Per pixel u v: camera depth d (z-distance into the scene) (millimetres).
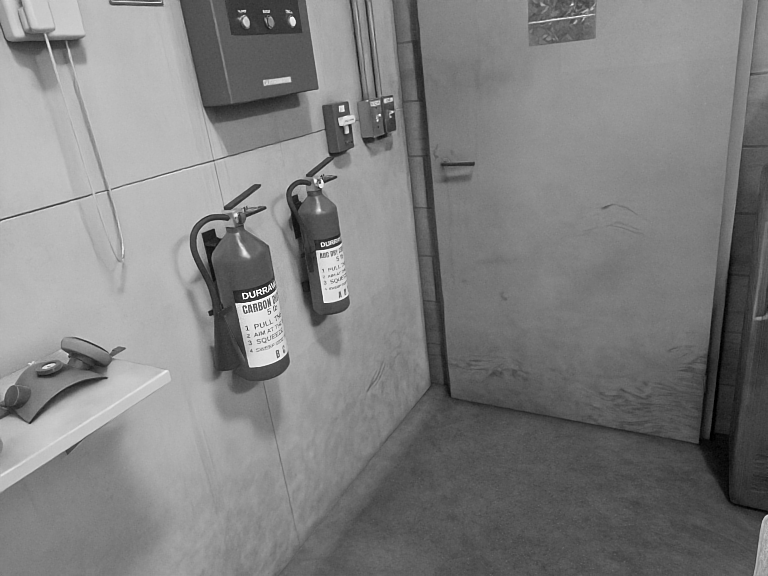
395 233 2171
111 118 1115
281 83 1403
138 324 1207
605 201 1856
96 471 1148
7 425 830
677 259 1819
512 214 2020
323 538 1818
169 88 1227
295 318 1675
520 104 1867
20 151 974
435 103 2001
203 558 1428
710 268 1784
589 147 1817
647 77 1671
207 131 1331
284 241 1603
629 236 1862
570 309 2052
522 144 1913
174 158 1253
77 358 908
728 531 1668
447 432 2251
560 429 2189
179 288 1294
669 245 1815
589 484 1905
